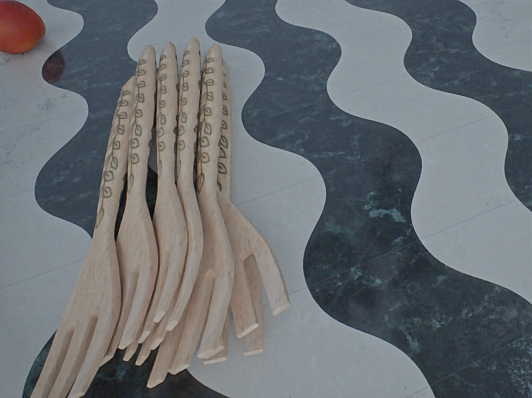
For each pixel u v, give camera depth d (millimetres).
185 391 258
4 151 392
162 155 338
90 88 450
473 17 527
